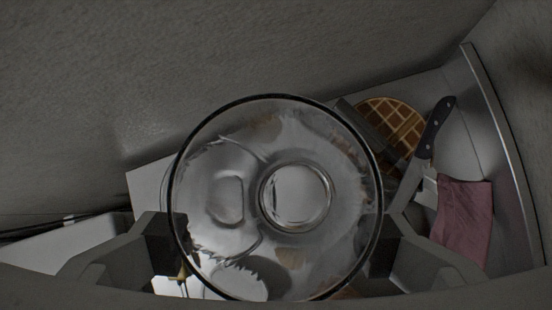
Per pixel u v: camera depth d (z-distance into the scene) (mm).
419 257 74
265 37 280
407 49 400
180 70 291
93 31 186
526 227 329
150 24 206
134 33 209
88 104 284
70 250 586
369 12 279
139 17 194
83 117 307
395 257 83
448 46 423
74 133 336
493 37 330
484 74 369
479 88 372
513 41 292
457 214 401
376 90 484
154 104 345
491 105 361
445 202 403
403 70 490
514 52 298
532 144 316
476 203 413
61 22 162
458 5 293
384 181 383
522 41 275
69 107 273
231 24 243
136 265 79
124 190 781
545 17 221
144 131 418
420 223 440
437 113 416
